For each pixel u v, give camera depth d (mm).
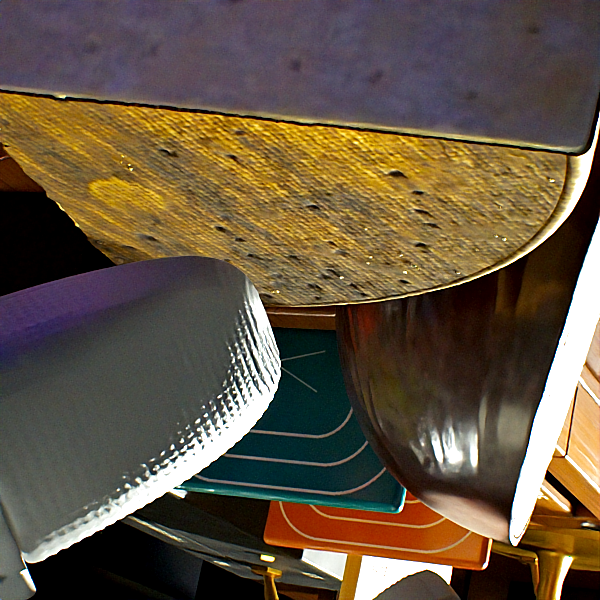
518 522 411
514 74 231
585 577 1163
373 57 236
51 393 139
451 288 366
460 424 369
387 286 300
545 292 355
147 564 3984
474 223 259
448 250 274
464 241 268
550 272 355
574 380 457
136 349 142
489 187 244
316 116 234
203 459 149
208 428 147
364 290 304
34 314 143
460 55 234
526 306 356
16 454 138
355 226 272
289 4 242
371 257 285
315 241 283
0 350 139
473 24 235
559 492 717
